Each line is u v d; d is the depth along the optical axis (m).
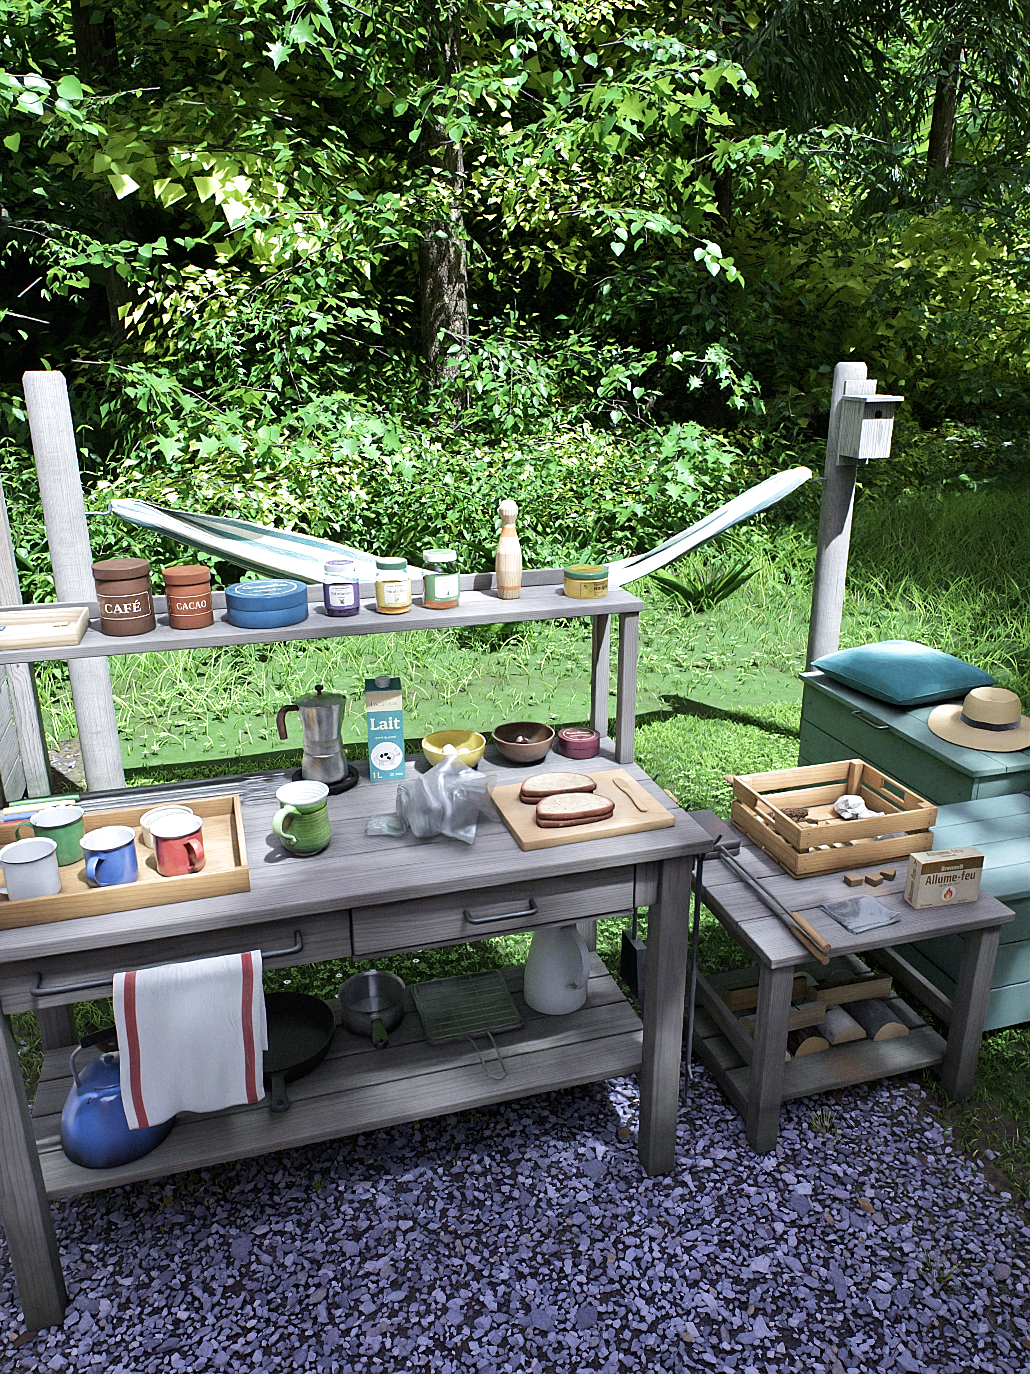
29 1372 1.705
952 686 3.223
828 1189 2.062
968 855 2.130
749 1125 2.163
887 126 12.173
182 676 5.076
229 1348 1.746
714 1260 1.915
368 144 9.051
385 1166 2.118
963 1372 1.712
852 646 5.400
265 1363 1.713
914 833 2.342
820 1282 1.866
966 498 9.350
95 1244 1.941
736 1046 2.220
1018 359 14.236
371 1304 1.820
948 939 2.449
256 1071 1.676
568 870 1.772
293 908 1.639
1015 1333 1.778
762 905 2.150
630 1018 2.202
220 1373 1.698
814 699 3.517
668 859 1.844
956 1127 2.219
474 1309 1.822
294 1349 1.751
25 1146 1.650
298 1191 2.061
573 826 1.846
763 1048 2.066
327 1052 2.084
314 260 7.470
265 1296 1.833
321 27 9.421
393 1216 2.003
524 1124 2.237
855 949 2.020
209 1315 1.803
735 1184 2.089
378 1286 1.866
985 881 2.360
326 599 1.924
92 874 1.603
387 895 1.682
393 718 2.046
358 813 1.943
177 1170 1.823
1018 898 2.324
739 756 4.140
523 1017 2.205
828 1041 2.355
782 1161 2.148
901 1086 2.355
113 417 8.937
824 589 4.031
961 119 32.553
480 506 7.435
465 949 2.832
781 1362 1.727
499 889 1.771
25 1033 2.515
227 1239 1.956
